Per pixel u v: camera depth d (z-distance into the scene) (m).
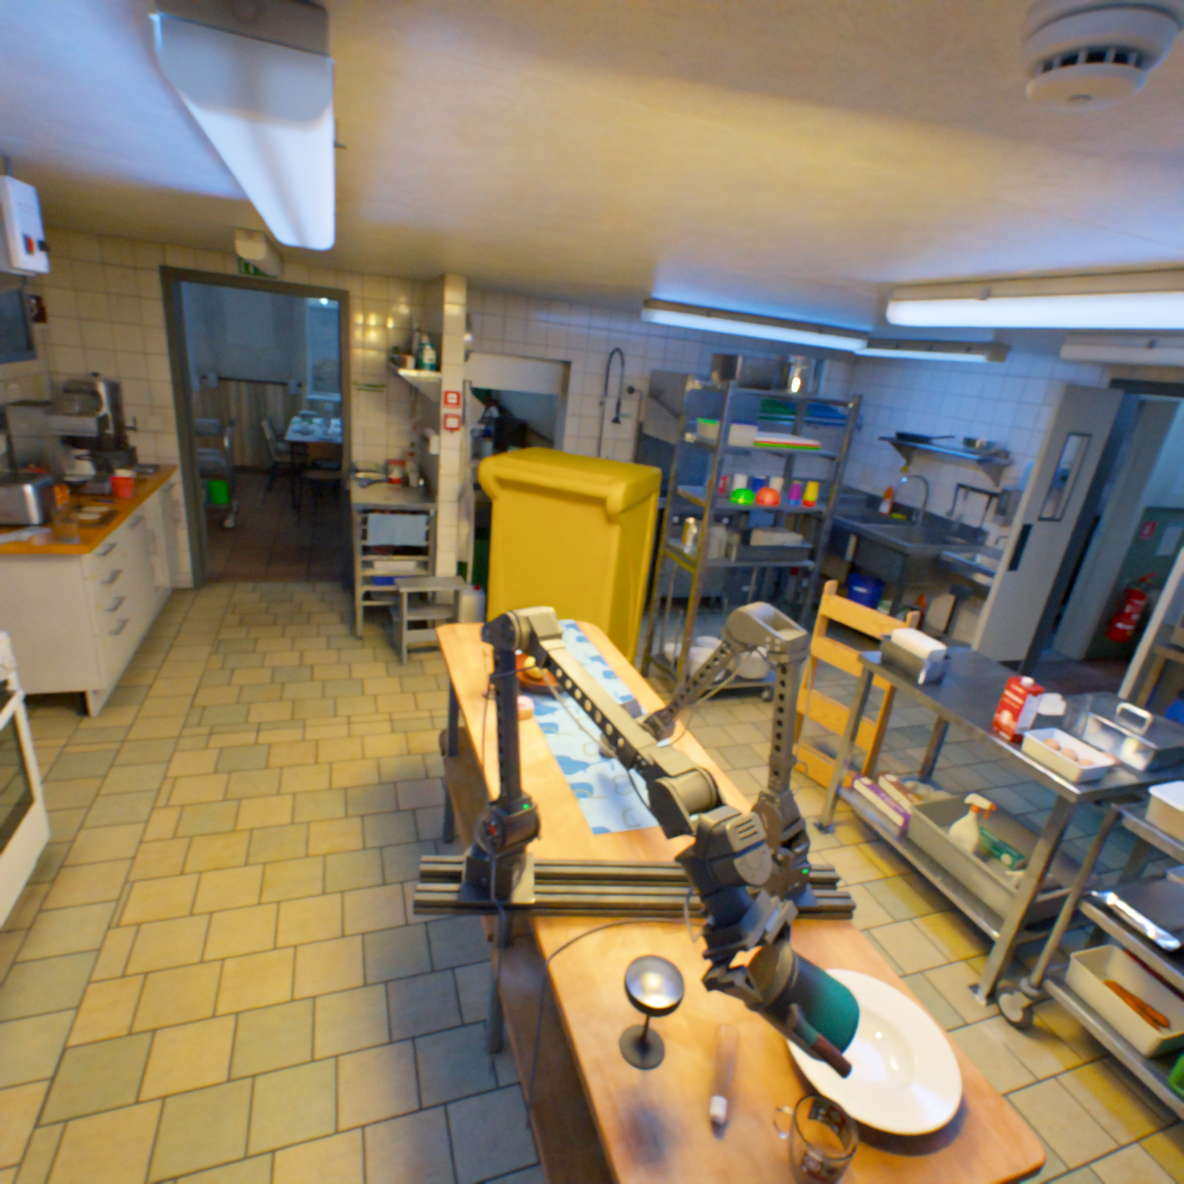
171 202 2.315
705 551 3.560
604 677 2.293
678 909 1.340
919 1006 1.211
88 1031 1.851
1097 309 1.649
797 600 5.764
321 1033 1.918
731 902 0.799
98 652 3.116
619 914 1.321
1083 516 4.256
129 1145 1.614
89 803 2.675
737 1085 1.041
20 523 2.981
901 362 5.453
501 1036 1.902
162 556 4.324
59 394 4.153
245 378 8.048
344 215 2.146
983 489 4.778
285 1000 1.999
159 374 4.284
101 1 0.783
